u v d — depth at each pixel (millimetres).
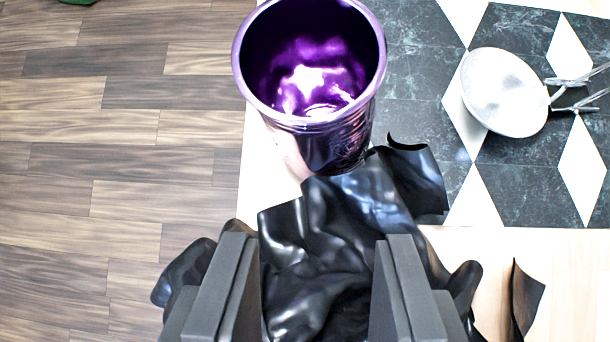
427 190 319
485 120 356
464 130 370
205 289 82
